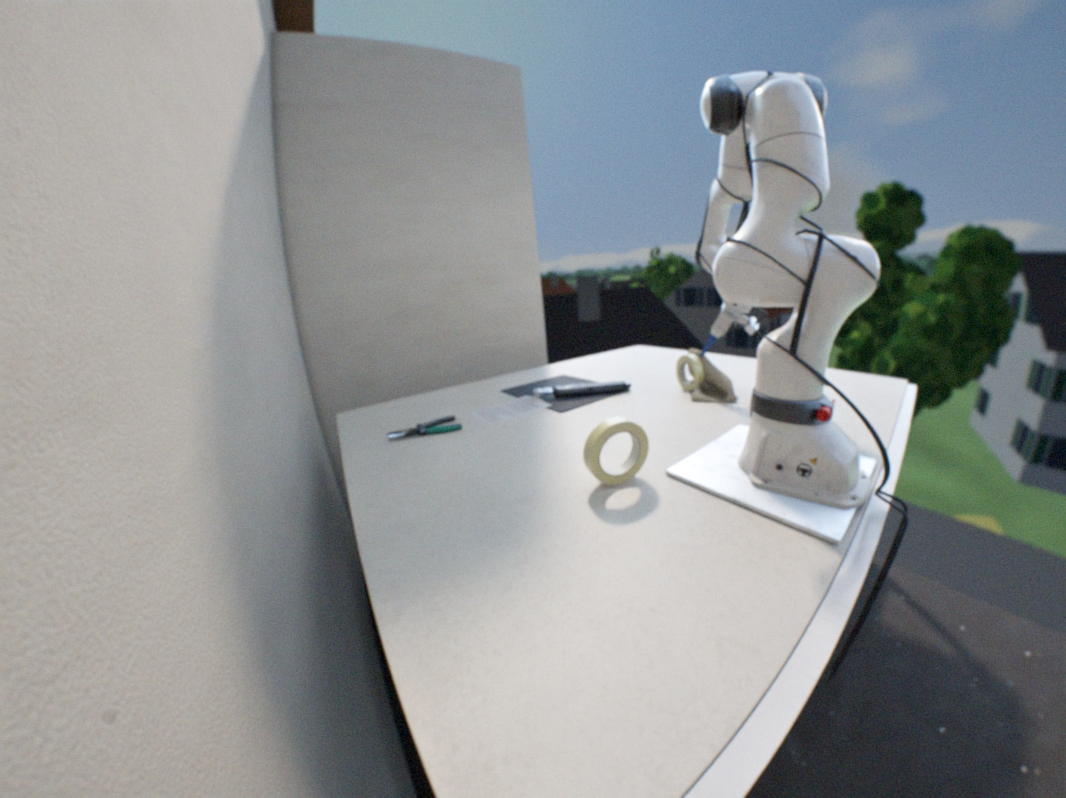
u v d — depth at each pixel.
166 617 0.165
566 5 7.686
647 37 7.809
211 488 0.300
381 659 0.926
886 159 6.028
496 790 0.172
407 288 1.459
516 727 0.219
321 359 1.323
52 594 0.087
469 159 1.472
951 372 5.989
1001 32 2.780
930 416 6.434
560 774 0.181
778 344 0.457
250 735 0.190
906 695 0.557
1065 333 3.672
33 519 0.089
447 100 1.349
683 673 0.247
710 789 0.157
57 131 0.109
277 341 0.831
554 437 0.795
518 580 0.383
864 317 7.739
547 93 9.955
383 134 1.251
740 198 0.624
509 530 0.479
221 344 0.417
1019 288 4.403
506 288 1.712
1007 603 4.070
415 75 1.246
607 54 8.594
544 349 1.900
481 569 0.405
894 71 4.852
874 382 0.922
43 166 0.104
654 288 12.085
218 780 0.131
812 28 5.488
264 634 0.302
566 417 0.916
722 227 0.782
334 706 0.401
